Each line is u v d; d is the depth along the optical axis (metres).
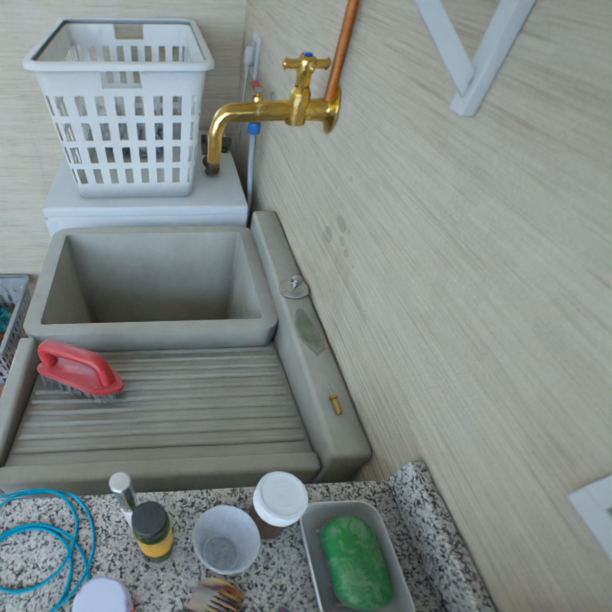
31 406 0.568
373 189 0.434
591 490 0.208
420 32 0.343
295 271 0.684
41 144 1.303
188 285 0.955
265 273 0.737
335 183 0.532
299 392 0.562
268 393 0.586
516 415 0.262
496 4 0.264
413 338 0.372
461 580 0.297
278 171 0.806
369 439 0.468
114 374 0.560
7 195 1.441
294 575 0.342
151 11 1.045
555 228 0.230
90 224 0.909
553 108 0.228
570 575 0.230
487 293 0.282
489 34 0.257
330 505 0.365
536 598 0.253
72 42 0.993
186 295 0.981
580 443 0.221
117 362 0.642
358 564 0.312
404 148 0.374
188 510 0.378
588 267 0.213
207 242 0.857
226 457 0.485
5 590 0.328
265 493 0.303
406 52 0.364
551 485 0.239
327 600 0.326
